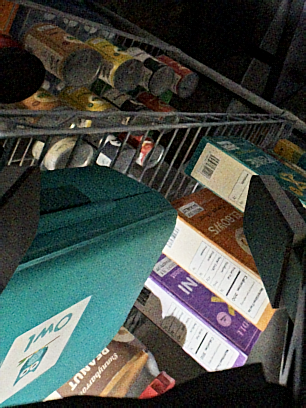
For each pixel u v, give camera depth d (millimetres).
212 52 1875
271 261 90
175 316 442
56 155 698
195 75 923
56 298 179
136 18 1537
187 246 424
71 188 215
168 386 345
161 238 264
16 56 427
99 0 1328
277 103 1768
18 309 157
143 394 327
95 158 280
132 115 336
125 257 226
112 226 211
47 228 176
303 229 84
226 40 1941
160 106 907
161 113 380
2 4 676
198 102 2431
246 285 401
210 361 428
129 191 257
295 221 87
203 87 2384
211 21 1717
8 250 77
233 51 2081
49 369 213
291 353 56
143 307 458
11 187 78
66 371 236
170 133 2310
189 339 436
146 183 1146
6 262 76
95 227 201
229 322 448
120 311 266
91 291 209
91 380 320
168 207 270
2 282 75
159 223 252
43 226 173
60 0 905
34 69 456
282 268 83
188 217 440
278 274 84
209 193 531
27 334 171
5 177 82
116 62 668
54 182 224
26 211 86
